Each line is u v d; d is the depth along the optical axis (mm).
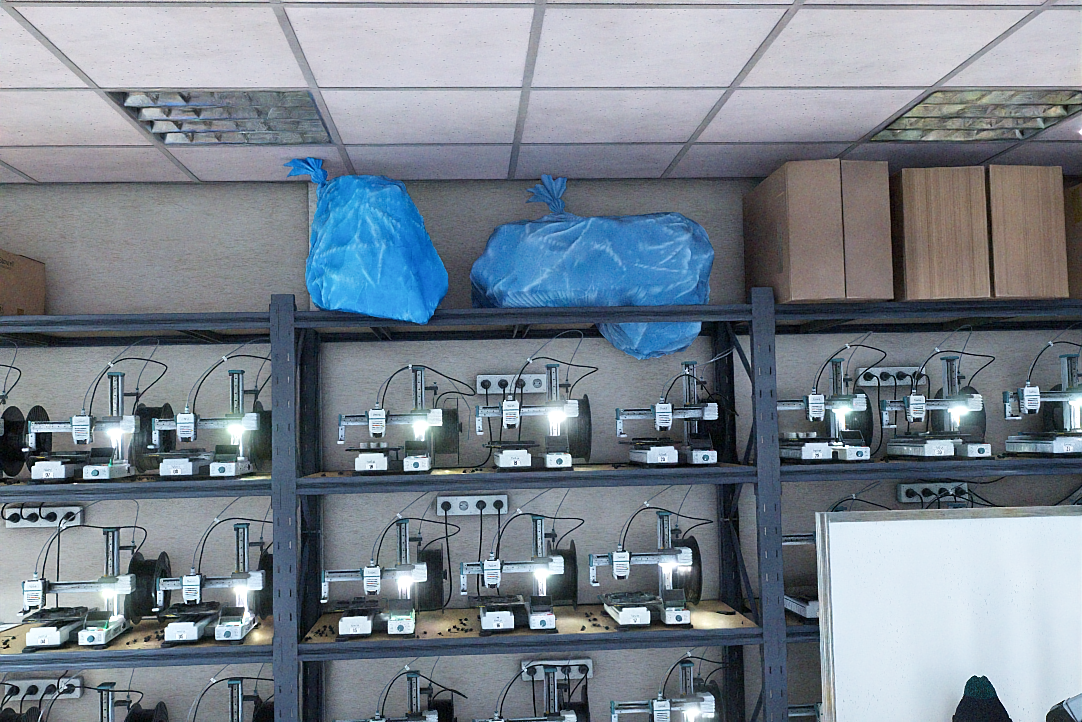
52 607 3610
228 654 3380
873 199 3486
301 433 3972
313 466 4015
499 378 4090
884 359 4237
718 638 3485
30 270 3789
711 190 4231
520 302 3482
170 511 4022
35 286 3826
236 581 3596
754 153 3854
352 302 3327
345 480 3429
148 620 3906
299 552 4044
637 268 3478
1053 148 3879
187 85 2962
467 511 4053
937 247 3528
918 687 3329
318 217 3461
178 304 4068
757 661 4135
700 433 3645
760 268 3791
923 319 4034
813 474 3535
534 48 2728
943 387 3856
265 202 4112
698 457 3566
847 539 3349
